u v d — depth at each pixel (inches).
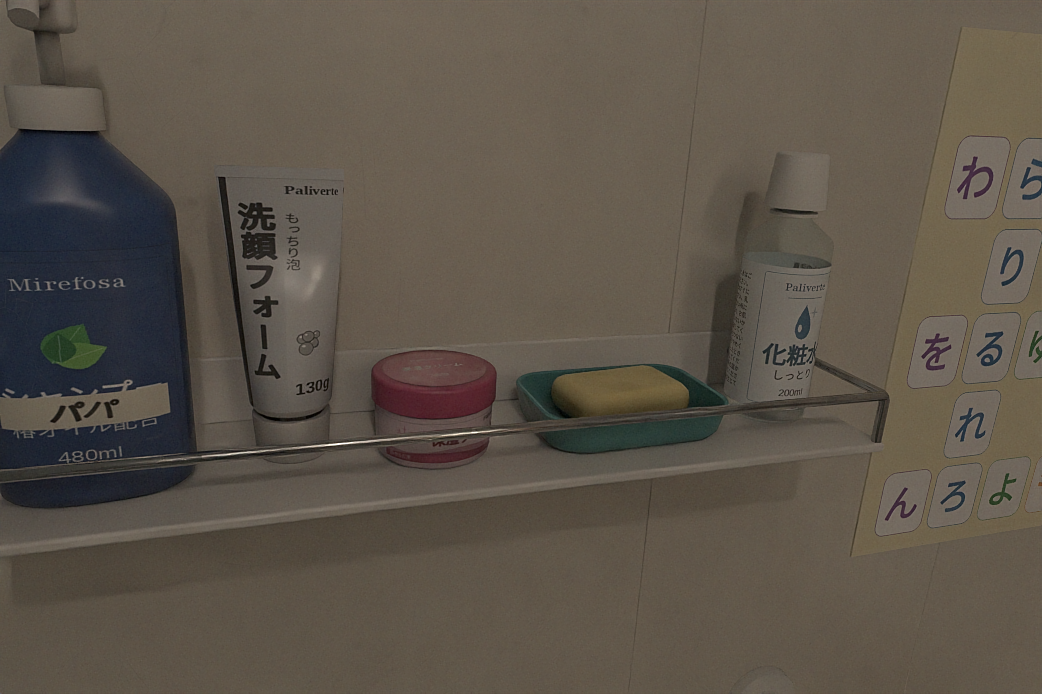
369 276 17.60
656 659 24.27
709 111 19.07
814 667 26.83
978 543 27.61
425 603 20.83
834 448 17.79
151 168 15.51
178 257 13.81
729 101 19.16
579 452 16.63
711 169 19.58
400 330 18.24
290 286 14.90
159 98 15.19
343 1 15.70
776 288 17.86
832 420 19.41
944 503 26.26
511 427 14.90
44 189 12.05
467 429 14.65
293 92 15.92
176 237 13.68
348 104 16.33
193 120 15.49
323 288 15.14
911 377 23.96
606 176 18.72
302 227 14.92
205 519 13.51
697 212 19.83
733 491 23.16
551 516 21.29
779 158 17.73
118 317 12.91
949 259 22.97
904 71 20.53
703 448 17.39
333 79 16.09
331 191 14.85
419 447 15.46
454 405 15.20
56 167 12.19
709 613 24.40
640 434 16.81
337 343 17.84
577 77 17.74
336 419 17.92
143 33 14.77
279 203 14.68
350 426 17.58
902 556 26.52
